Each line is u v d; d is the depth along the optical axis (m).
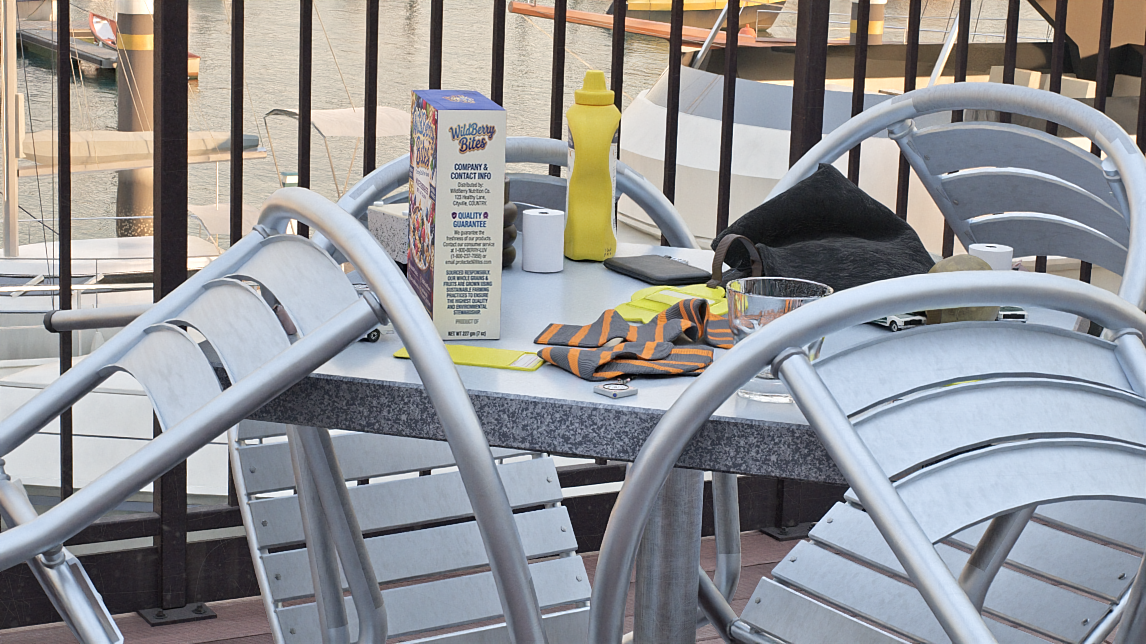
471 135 2.008
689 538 2.197
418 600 2.650
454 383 1.778
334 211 1.902
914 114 2.473
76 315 2.905
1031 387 1.806
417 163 2.100
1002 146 2.406
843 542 2.563
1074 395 1.817
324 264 1.925
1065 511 2.427
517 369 1.943
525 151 2.491
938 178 2.515
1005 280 1.836
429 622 2.646
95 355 2.042
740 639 2.587
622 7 3.684
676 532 2.190
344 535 2.294
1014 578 2.397
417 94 2.098
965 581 2.100
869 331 2.144
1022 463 1.738
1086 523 2.399
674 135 3.777
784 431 1.805
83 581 1.819
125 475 1.792
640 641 2.224
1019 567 2.413
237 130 3.418
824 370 1.787
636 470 1.794
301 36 3.443
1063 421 1.789
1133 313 1.900
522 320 2.134
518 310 2.177
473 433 1.773
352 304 1.830
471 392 1.871
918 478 1.715
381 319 1.823
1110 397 1.835
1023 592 2.375
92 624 1.778
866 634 2.437
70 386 2.030
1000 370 1.807
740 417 1.817
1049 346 1.857
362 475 2.672
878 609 2.458
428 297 2.050
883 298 1.796
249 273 2.014
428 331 1.791
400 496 2.690
